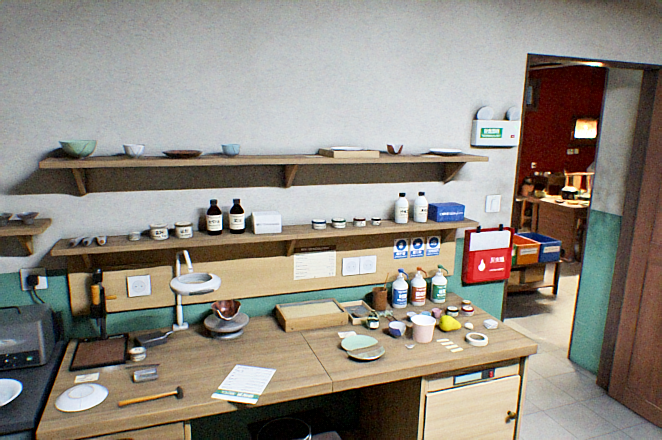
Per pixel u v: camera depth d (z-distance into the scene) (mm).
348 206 2206
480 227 2459
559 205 6001
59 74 1708
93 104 1765
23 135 1708
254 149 2004
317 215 2163
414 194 2312
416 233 2339
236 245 2043
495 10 2255
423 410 1850
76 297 1865
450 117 2292
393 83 2155
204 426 2189
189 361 1751
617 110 3099
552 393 3136
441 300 2348
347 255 2235
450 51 2219
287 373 1686
